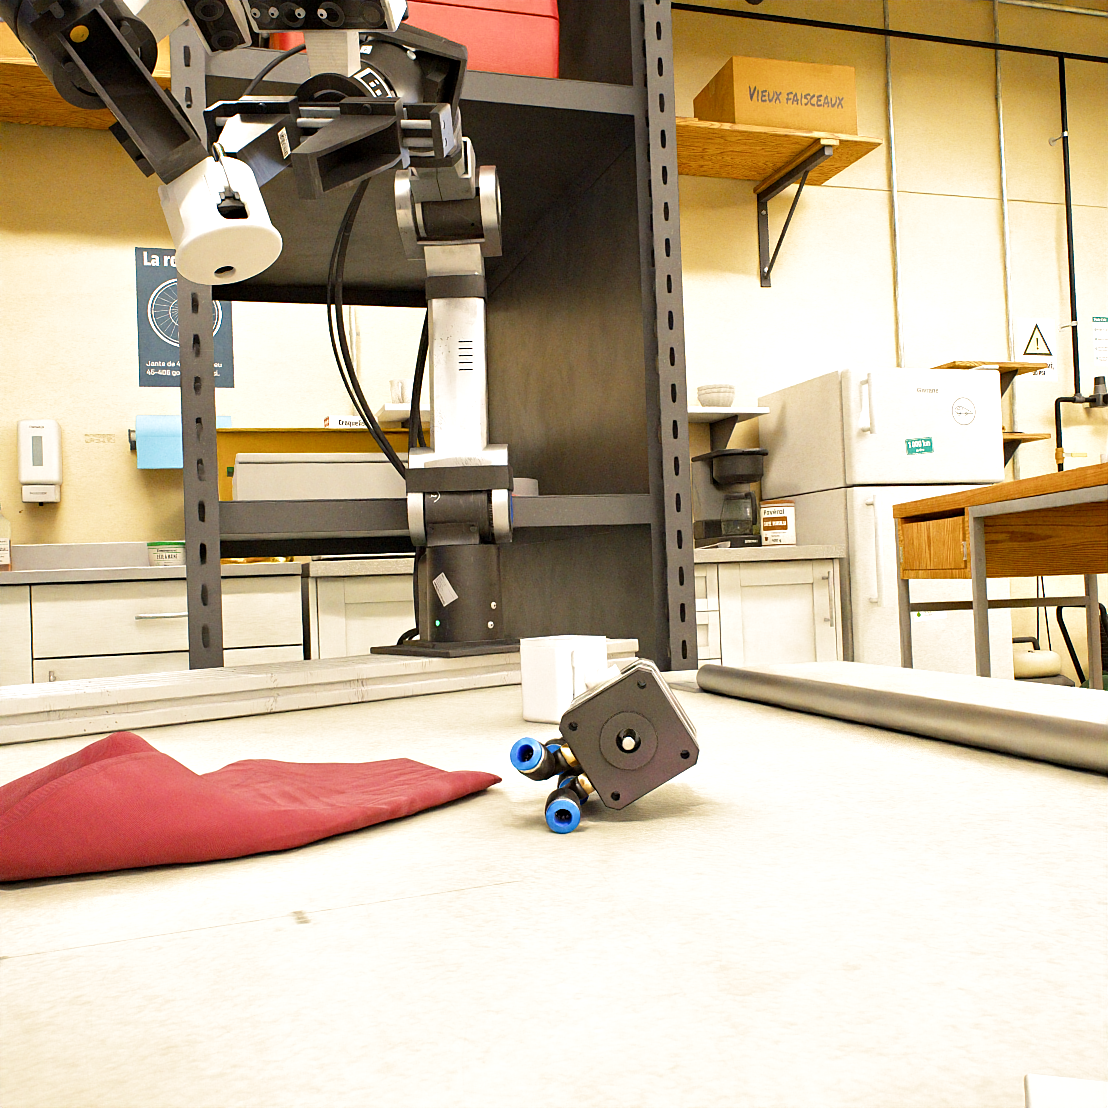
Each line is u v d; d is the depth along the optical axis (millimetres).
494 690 942
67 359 3302
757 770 520
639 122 1181
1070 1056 210
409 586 2992
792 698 721
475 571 987
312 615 2914
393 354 3594
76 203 3324
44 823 360
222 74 1056
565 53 1481
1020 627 4286
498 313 1864
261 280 1867
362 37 737
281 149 639
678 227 1148
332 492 1212
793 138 3550
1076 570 2313
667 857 368
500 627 1005
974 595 2293
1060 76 4338
